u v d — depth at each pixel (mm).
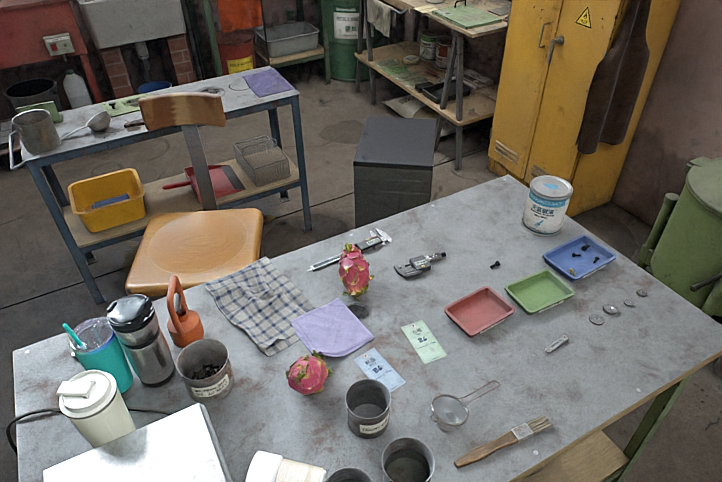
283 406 1036
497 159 2960
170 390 1070
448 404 1019
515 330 1168
